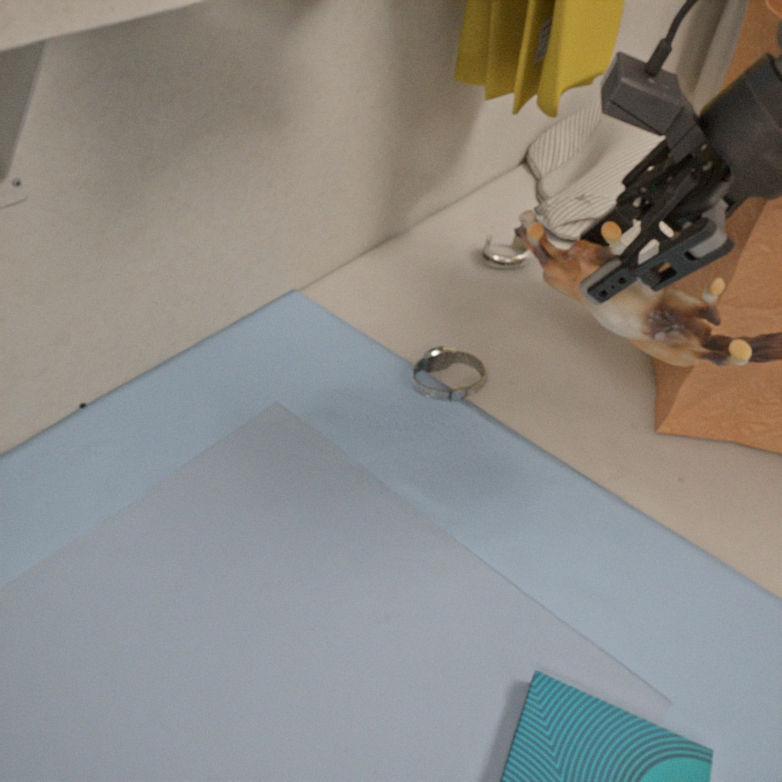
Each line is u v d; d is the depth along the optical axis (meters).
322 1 0.653
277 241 0.774
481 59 0.770
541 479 0.640
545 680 0.489
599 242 0.522
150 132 0.589
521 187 1.040
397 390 0.718
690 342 0.480
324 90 0.712
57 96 0.516
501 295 0.845
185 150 0.624
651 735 0.465
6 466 0.630
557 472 0.647
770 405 0.654
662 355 0.502
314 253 0.833
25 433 0.652
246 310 0.795
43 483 0.619
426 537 0.593
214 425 0.676
